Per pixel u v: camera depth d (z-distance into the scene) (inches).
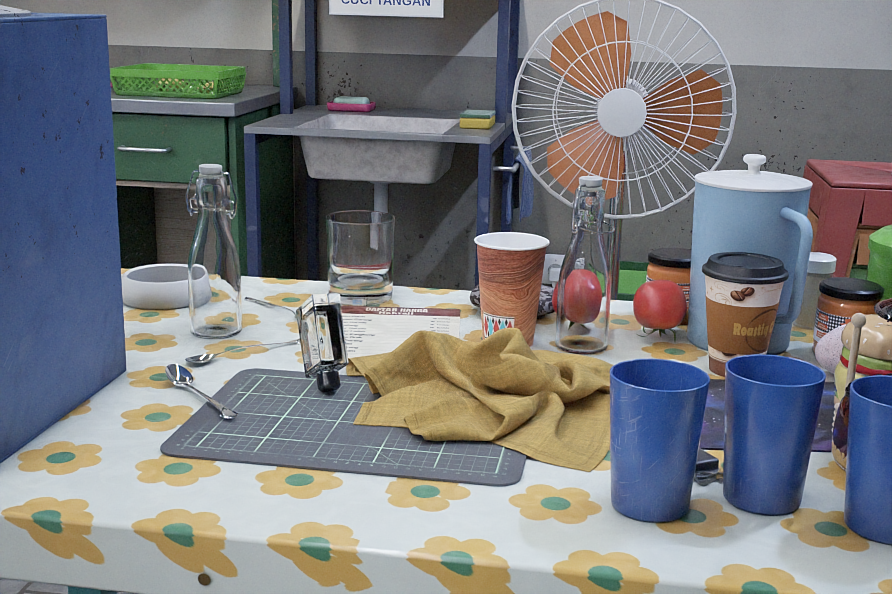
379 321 50.94
